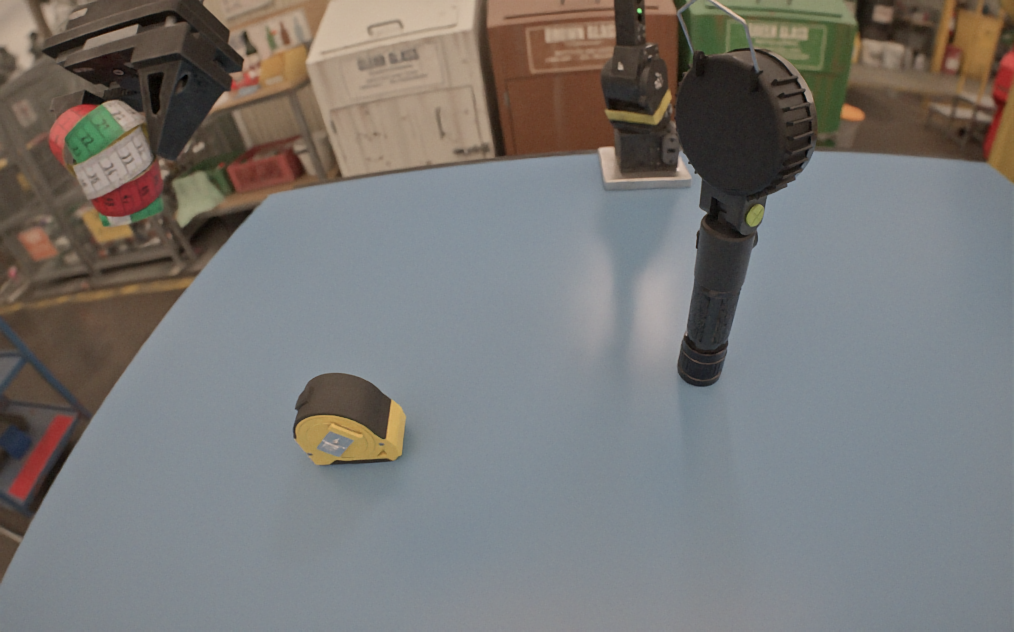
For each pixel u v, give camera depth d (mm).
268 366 511
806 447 349
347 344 522
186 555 336
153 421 464
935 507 279
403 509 362
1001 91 1760
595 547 320
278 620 294
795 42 1491
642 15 552
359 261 652
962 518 265
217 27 202
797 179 684
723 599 274
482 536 338
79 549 336
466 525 346
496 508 355
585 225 643
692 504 333
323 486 385
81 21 156
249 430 441
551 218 668
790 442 355
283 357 520
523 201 717
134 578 316
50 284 2769
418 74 1727
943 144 2545
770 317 466
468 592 305
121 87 197
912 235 541
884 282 480
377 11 1726
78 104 178
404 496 371
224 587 314
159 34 153
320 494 379
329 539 346
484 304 543
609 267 565
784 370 412
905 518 281
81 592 300
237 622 291
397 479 384
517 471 378
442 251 640
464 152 1908
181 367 531
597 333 485
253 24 2059
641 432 389
